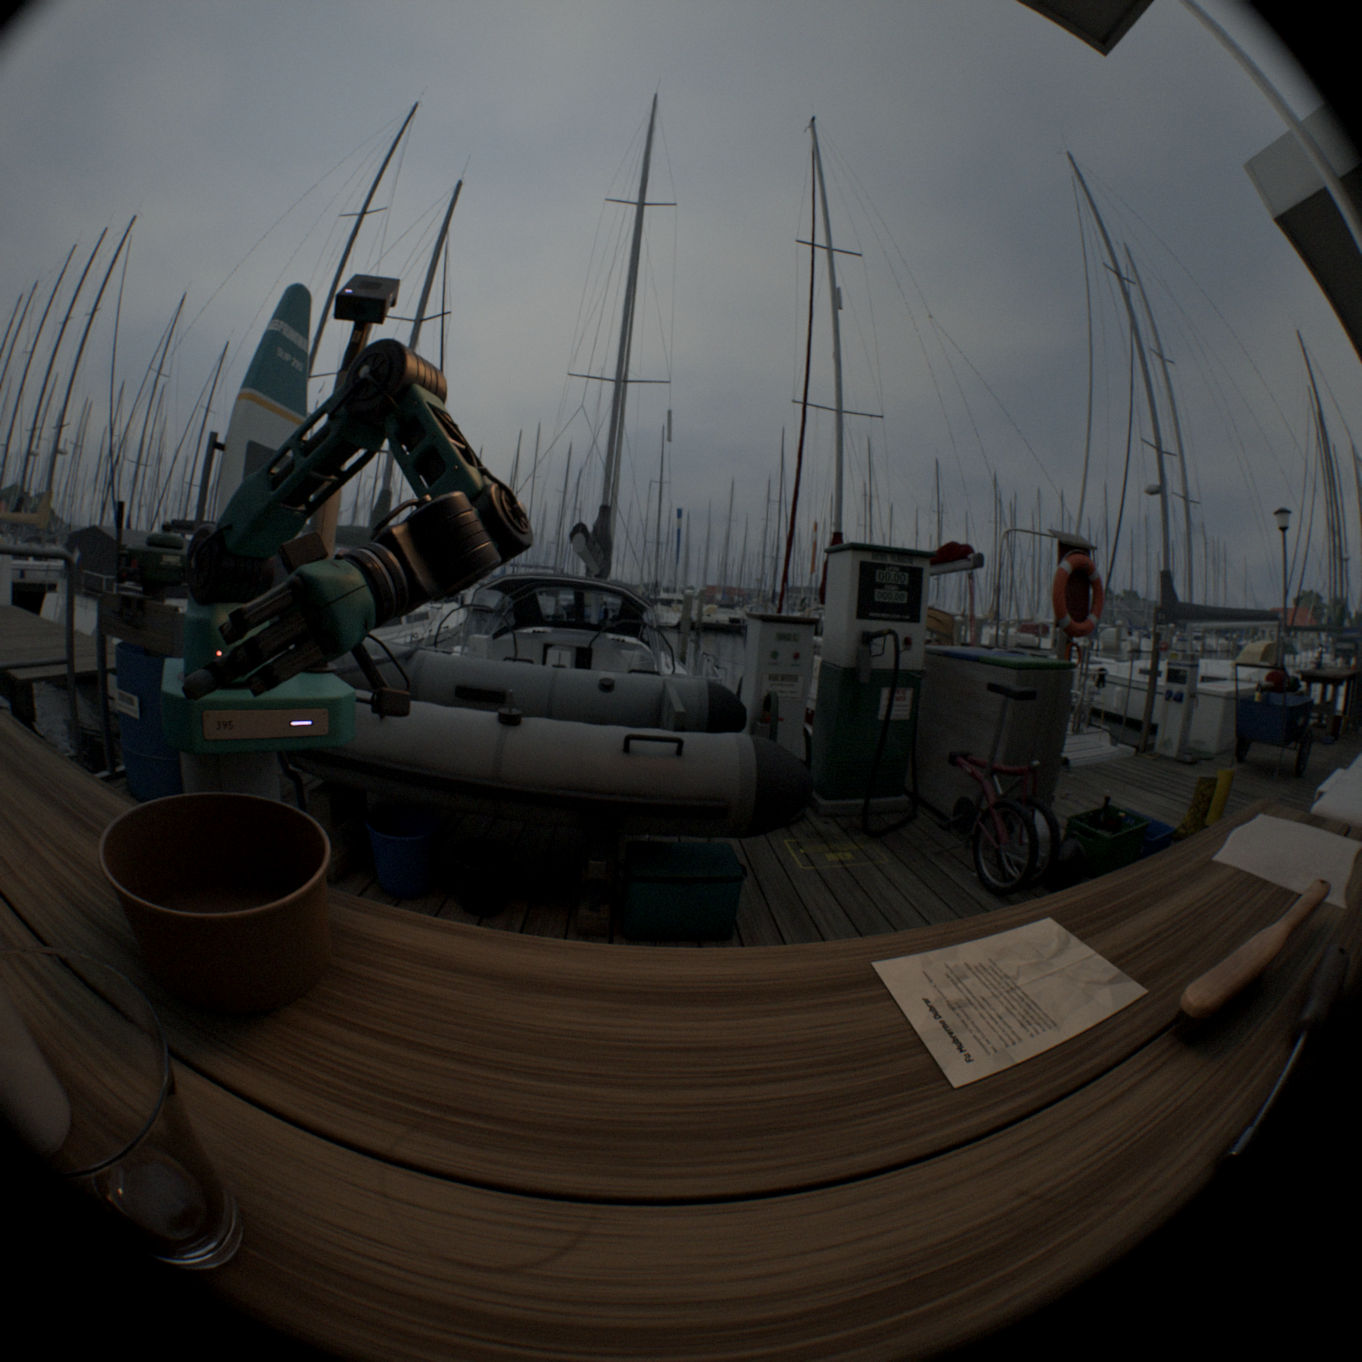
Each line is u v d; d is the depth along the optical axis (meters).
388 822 1.534
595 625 7.275
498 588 6.011
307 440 0.540
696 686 2.390
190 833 0.224
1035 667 1.863
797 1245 0.062
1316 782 1.046
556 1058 0.178
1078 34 0.380
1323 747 1.425
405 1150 0.099
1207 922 0.157
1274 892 0.127
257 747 0.536
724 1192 0.096
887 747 2.440
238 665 0.260
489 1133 0.121
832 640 2.632
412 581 0.352
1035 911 0.272
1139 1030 0.106
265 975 0.155
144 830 0.189
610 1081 0.165
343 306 0.719
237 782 0.550
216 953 0.138
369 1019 0.175
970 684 2.205
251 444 2.229
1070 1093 0.094
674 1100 0.153
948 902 1.439
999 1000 0.186
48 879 0.135
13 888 0.102
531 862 1.778
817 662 7.816
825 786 2.438
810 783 1.435
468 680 2.312
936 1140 0.100
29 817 0.171
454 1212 0.073
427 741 1.348
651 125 10.330
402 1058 0.155
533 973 0.247
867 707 2.448
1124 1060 0.094
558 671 2.414
